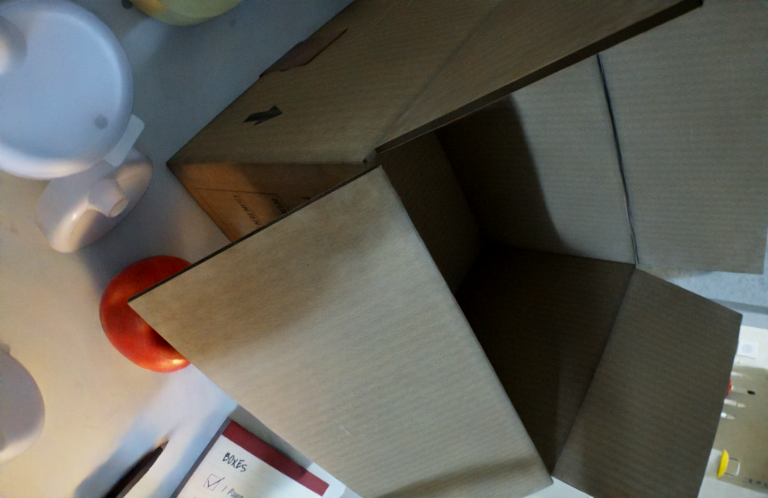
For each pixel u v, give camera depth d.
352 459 0.290
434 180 0.522
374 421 0.270
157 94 0.305
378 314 0.223
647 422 0.389
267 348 0.224
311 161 0.205
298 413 0.254
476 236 0.595
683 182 0.384
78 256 0.280
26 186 0.253
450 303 0.228
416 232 0.202
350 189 0.184
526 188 0.498
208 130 0.317
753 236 0.380
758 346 1.886
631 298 0.462
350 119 0.216
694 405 0.391
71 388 0.281
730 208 0.374
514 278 0.550
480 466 0.325
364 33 0.313
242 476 0.375
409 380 0.255
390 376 0.250
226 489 0.364
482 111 0.457
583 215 0.479
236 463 0.370
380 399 0.259
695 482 0.352
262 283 0.202
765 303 0.488
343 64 0.281
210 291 0.200
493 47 0.174
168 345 0.270
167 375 0.330
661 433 0.382
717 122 0.330
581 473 0.373
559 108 0.403
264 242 0.191
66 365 0.278
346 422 0.266
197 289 0.199
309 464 0.438
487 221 0.578
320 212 0.188
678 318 0.442
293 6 0.374
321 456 0.283
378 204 0.190
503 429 0.301
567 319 0.479
